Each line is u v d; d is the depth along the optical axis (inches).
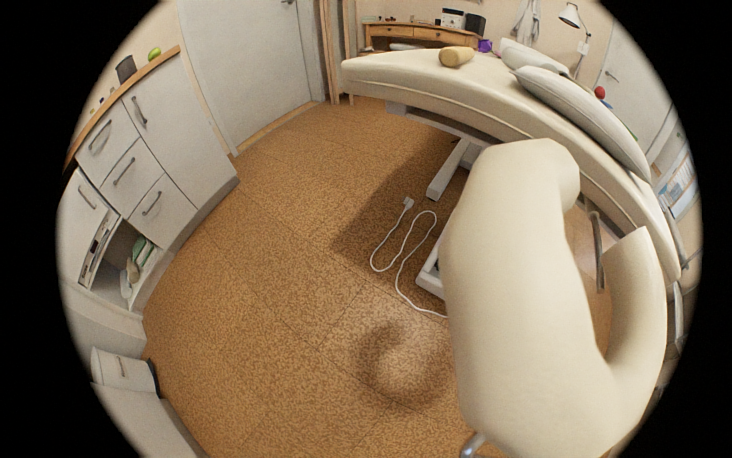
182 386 15.28
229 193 36.38
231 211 33.62
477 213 2.87
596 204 5.88
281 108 52.66
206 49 19.06
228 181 34.91
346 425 16.90
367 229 31.26
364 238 30.43
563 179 3.21
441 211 33.21
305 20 31.95
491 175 3.28
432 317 24.36
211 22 13.72
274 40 32.66
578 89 4.47
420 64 7.64
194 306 23.30
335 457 14.04
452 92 7.12
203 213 32.14
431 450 14.60
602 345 17.77
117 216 11.78
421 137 45.42
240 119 42.42
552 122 5.30
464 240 2.79
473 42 38.88
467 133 9.94
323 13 28.42
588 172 5.26
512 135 6.97
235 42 24.12
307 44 40.18
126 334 12.01
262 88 41.91
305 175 37.99
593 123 4.68
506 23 30.24
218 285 25.69
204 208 31.92
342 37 38.87
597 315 21.28
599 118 4.24
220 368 18.89
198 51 17.62
